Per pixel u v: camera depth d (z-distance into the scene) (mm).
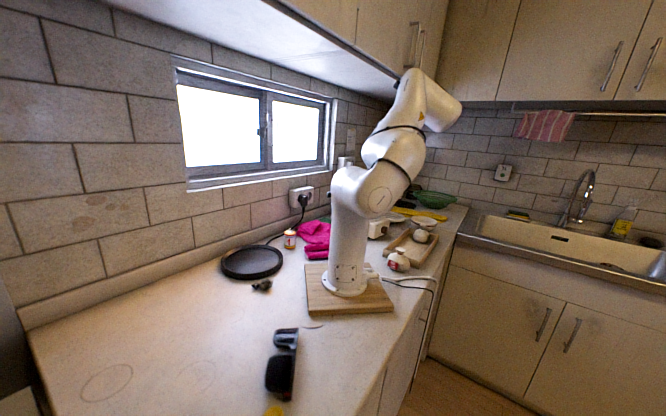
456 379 1353
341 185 535
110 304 550
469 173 1570
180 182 641
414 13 840
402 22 782
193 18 487
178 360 434
